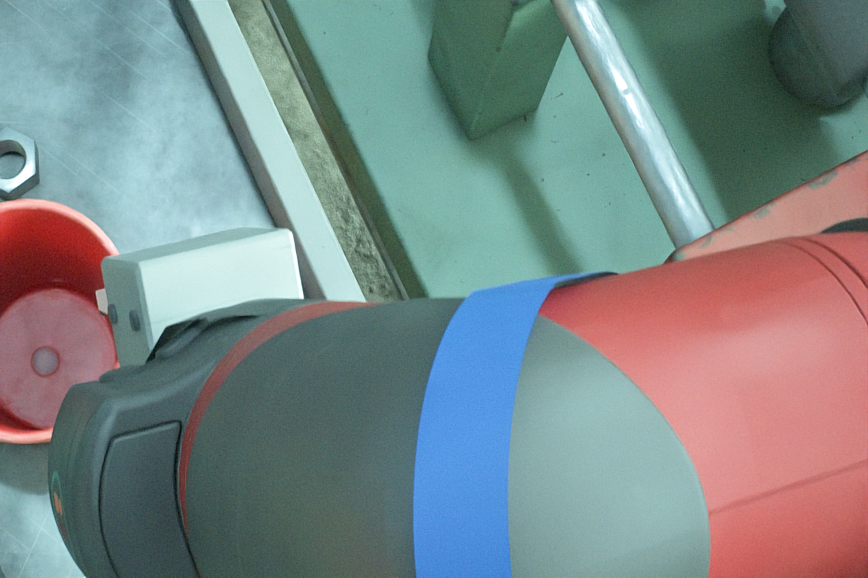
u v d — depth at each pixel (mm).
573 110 1037
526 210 1019
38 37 891
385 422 317
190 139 886
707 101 1047
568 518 309
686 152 1037
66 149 878
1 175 872
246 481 344
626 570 315
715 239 762
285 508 328
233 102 836
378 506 309
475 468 303
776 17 1065
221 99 879
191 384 411
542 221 1019
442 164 1021
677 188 787
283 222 842
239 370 376
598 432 318
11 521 832
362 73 1030
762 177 1038
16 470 838
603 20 805
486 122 1002
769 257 371
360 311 363
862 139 1051
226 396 373
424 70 1034
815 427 342
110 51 893
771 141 1045
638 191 1029
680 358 339
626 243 1020
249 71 834
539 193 1023
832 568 351
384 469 311
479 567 299
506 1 833
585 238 1019
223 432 363
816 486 342
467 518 300
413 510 305
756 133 1045
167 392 409
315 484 322
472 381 314
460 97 999
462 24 927
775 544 339
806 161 1044
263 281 493
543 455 311
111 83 889
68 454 416
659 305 350
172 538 409
